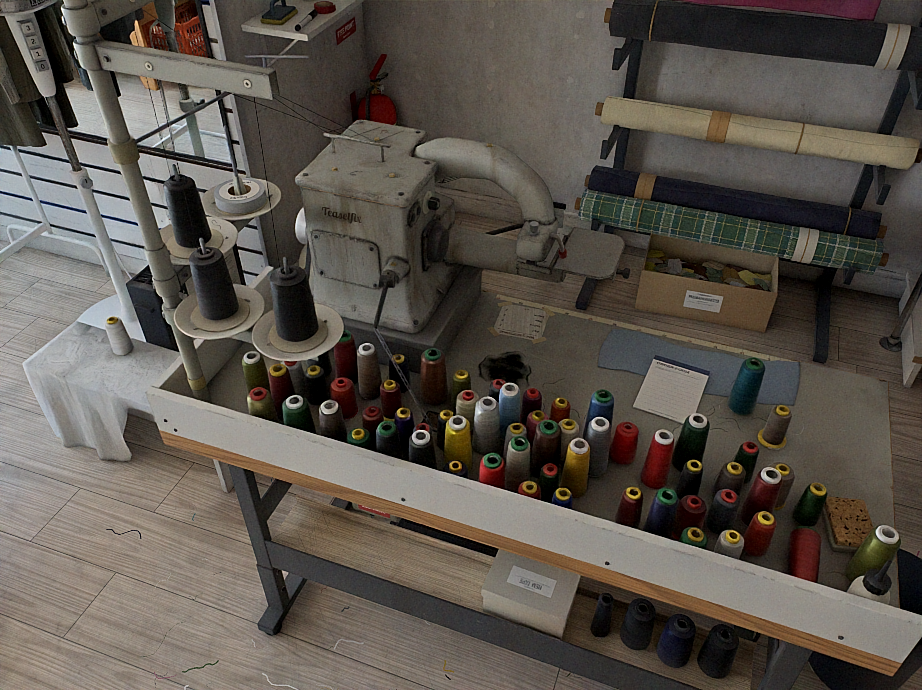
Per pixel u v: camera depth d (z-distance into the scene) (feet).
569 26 8.667
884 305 9.180
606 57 8.734
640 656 4.952
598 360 4.964
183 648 6.036
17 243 9.094
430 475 3.899
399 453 4.140
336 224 4.441
